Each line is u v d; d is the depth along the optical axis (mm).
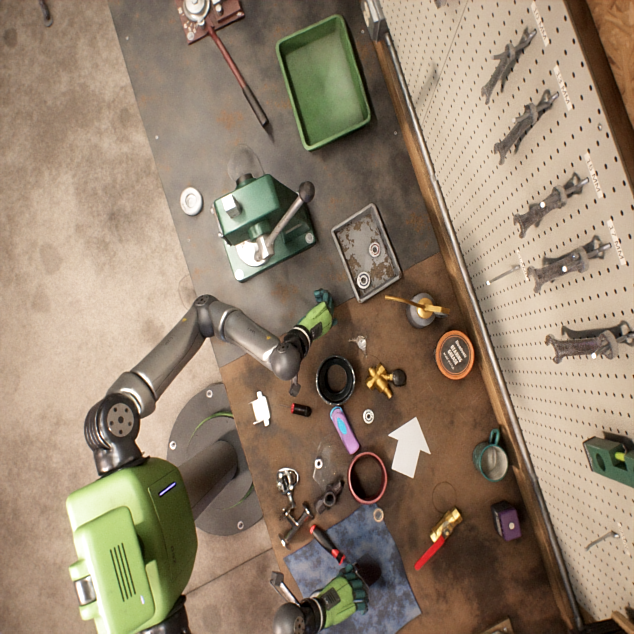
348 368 1549
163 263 2553
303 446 1610
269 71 1669
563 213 826
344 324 1629
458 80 1071
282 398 1617
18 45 2607
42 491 2497
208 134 1658
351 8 1680
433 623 1584
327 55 1669
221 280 1635
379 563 1591
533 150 858
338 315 1630
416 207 1648
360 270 1634
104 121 2588
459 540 1597
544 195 868
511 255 1081
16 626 2463
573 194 781
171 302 2544
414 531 1598
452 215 1381
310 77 1665
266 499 1601
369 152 1656
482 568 1593
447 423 1614
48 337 2534
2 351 2530
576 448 1061
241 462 2367
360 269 1635
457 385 1620
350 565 1345
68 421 2514
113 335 2535
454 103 1130
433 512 1601
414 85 1361
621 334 768
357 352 1624
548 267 859
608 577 1092
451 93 1129
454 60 1059
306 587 1587
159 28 1675
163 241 2558
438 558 1594
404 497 1603
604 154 676
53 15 2615
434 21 1098
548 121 786
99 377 2525
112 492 1187
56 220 2562
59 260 2553
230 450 2301
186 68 1668
